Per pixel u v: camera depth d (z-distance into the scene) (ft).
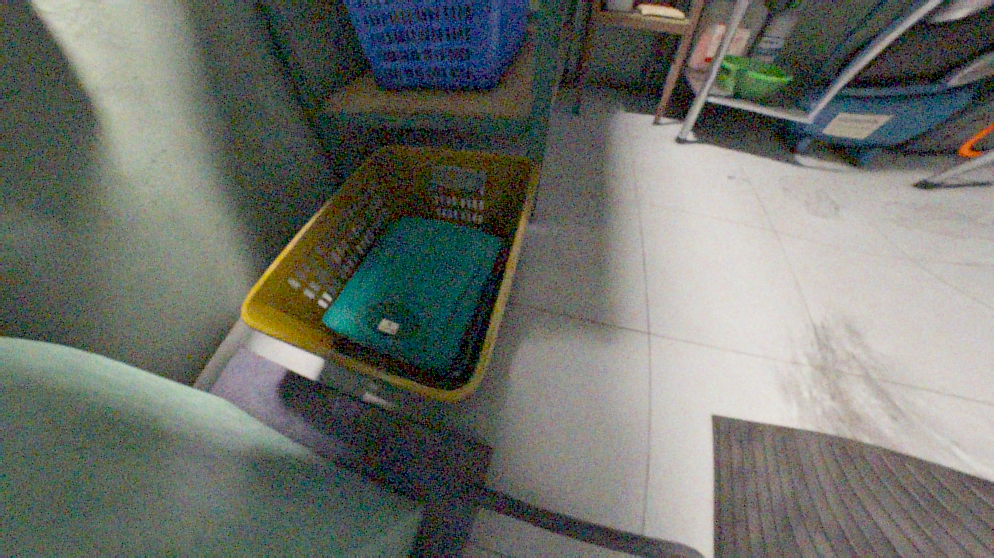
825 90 2.211
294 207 2.121
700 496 1.048
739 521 0.936
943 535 0.877
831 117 2.282
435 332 1.319
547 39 1.176
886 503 0.915
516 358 1.555
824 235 1.915
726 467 1.090
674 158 2.666
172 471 0.386
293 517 0.463
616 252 1.963
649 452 1.203
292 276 1.231
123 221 1.057
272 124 1.751
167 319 1.340
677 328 1.576
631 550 0.692
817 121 2.354
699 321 1.587
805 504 0.930
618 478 1.153
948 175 2.083
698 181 2.419
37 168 0.792
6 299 0.788
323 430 1.156
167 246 1.288
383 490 0.945
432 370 1.299
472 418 1.378
